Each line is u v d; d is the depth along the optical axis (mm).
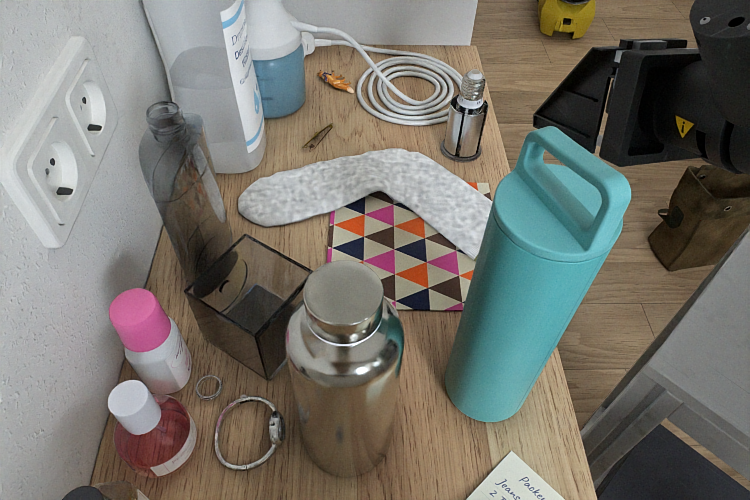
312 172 641
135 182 524
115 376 478
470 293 371
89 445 429
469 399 437
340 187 621
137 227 528
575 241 289
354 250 575
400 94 722
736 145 306
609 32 2372
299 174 639
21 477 340
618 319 1434
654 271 1538
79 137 397
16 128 334
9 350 329
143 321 397
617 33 2369
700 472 940
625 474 936
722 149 317
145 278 548
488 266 329
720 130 310
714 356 477
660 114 351
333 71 776
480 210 606
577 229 286
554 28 2277
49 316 374
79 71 397
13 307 333
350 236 587
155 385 455
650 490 919
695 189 1363
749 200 1339
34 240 356
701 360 474
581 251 284
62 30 390
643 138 379
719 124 310
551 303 318
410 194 619
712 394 454
